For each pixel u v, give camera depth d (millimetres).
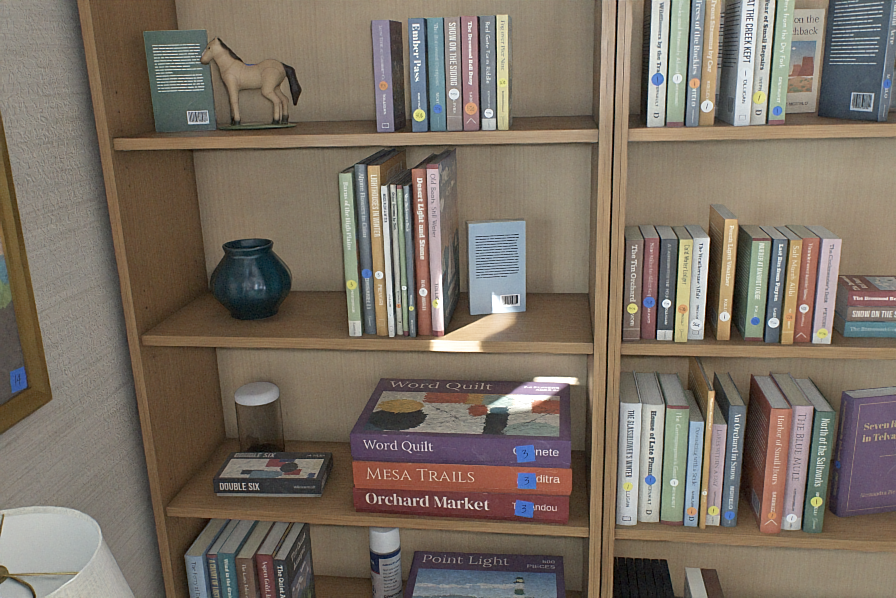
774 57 1224
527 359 1717
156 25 1531
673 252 1329
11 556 947
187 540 1682
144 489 1589
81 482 1379
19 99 1211
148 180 1508
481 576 1741
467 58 1279
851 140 1506
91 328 1403
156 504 1575
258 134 1370
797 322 1337
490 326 1471
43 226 1270
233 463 1666
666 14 1234
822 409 1386
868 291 1345
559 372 1715
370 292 1430
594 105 1454
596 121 1364
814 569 1765
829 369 1634
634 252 1330
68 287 1336
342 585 1905
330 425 1827
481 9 1529
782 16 1206
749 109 1243
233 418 1856
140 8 1473
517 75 1554
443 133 1304
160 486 1566
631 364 1688
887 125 1211
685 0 1218
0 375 1153
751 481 1509
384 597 1720
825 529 1443
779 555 1766
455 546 1872
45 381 1233
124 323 1510
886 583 1751
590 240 1577
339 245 1702
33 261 1247
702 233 1352
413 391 1675
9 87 1188
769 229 1366
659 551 1804
